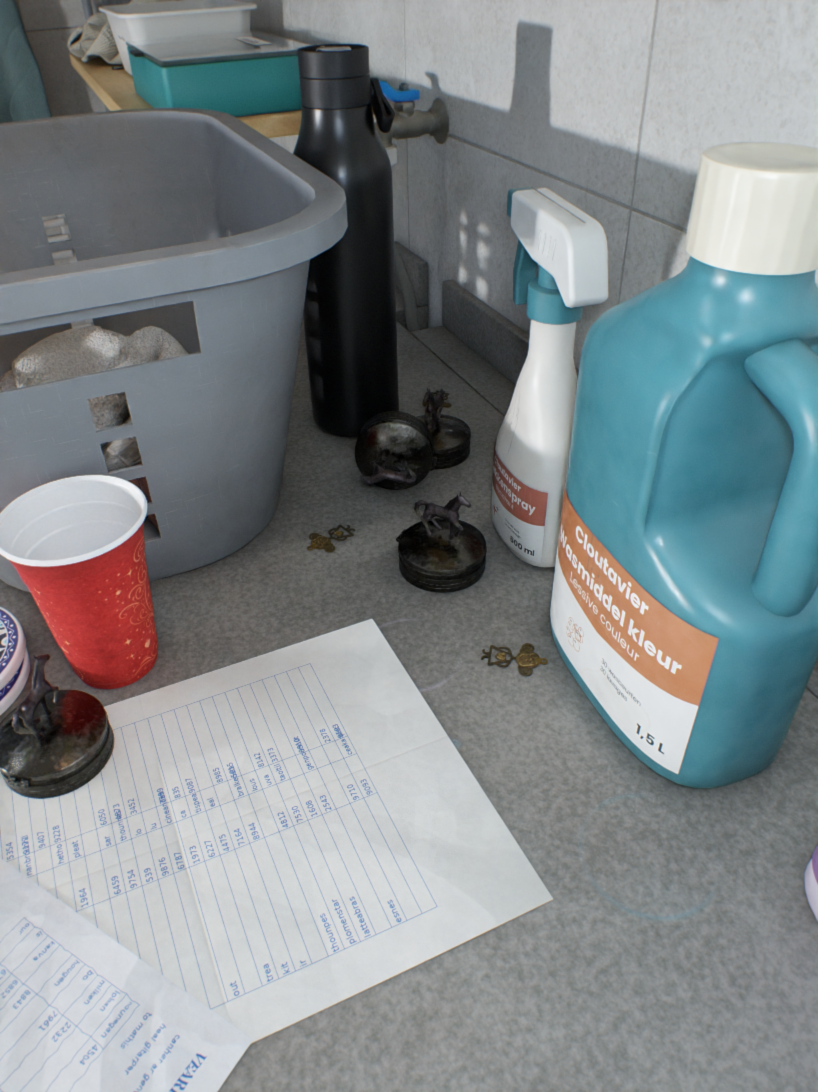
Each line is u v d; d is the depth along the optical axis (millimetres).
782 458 360
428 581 533
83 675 468
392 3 820
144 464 481
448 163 803
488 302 804
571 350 488
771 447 353
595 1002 330
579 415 399
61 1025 326
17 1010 331
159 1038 322
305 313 649
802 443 302
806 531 315
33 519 449
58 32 2012
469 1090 306
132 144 729
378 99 566
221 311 434
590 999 331
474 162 755
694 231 312
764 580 339
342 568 560
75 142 714
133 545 426
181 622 521
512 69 657
